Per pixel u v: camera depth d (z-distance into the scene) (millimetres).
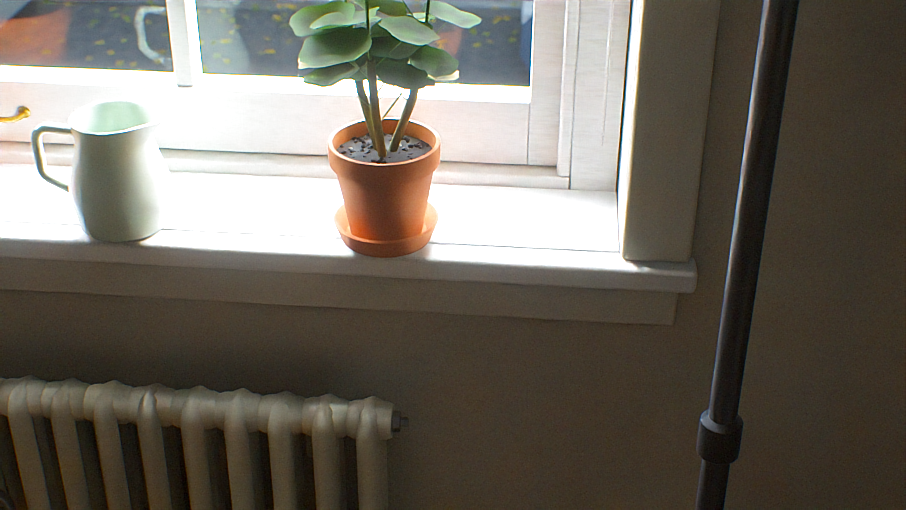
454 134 1390
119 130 1301
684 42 1135
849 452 1372
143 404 1319
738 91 1175
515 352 1346
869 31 1135
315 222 1320
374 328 1348
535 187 1389
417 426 1409
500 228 1311
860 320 1287
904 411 1338
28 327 1390
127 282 1328
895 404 1335
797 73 1161
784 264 1262
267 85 1399
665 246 1242
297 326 1356
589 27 1291
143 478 1486
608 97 1327
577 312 1295
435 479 1446
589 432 1391
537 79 1348
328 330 1355
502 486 1441
